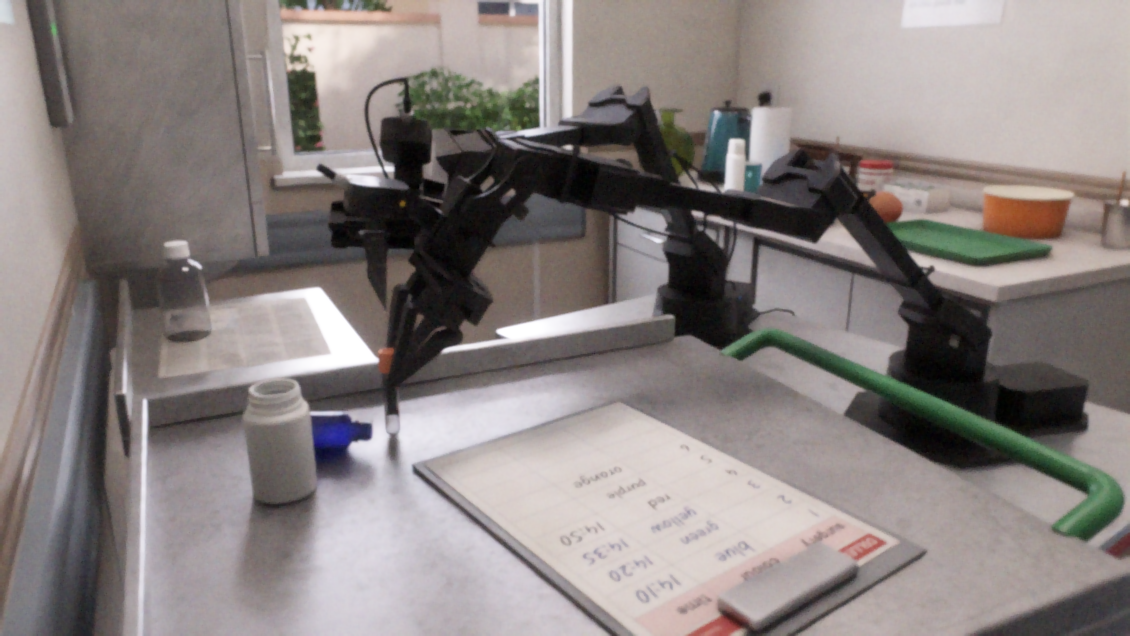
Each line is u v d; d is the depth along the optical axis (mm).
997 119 2046
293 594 522
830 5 2477
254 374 1039
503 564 552
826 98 2540
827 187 794
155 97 1387
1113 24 1781
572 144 1043
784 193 837
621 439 721
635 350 947
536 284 2766
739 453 705
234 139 1457
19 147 870
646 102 1077
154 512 615
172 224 1450
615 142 1053
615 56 2672
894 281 948
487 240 700
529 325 1416
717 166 2539
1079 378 1044
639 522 594
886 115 2345
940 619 500
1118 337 1674
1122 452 970
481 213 675
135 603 467
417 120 777
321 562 555
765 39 2748
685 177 2670
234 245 1505
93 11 1317
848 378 833
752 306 1470
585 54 2624
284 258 2359
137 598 471
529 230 2681
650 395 823
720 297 1287
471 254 698
